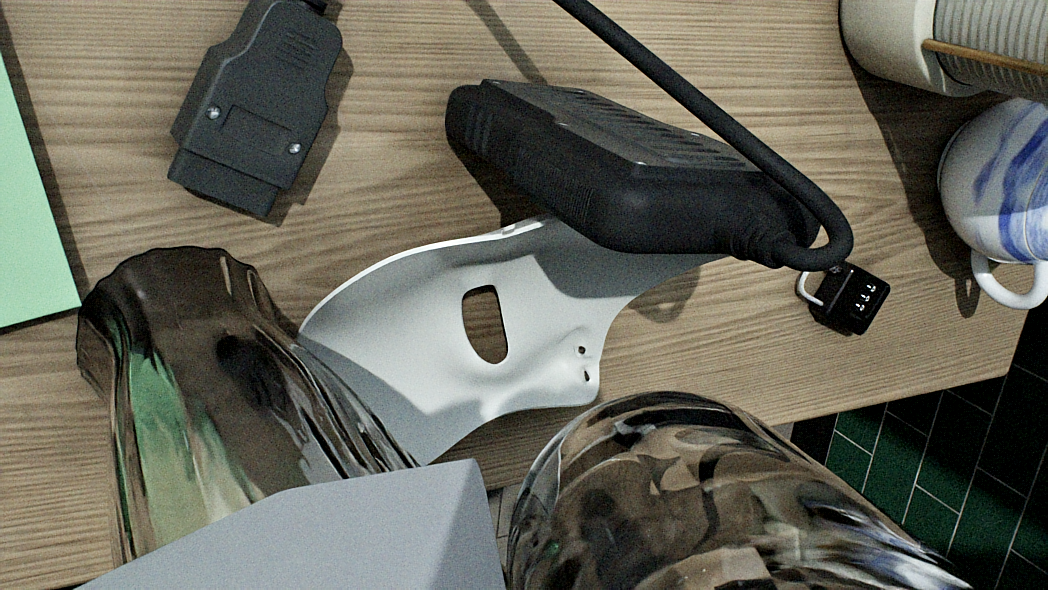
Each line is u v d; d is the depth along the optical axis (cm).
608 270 38.6
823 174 46.7
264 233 34.3
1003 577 165.4
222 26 31.0
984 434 165.8
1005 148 45.6
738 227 25.9
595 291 39.6
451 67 35.3
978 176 46.4
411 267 32.1
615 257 37.8
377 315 36.4
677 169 26.4
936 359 57.2
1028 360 157.4
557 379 42.5
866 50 42.7
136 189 31.7
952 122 49.6
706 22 39.9
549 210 27.7
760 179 28.0
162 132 31.4
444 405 40.1
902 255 51.9
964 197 47.2
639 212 25.1
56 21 28.7
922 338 55.7
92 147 30.5
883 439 184.9
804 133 45.0
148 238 32.5
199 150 30.1
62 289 30.8
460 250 32.5
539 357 40.6
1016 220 45.8
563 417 44.7
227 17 31.0
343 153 34.6
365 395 38.7
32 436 33.2
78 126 30.1
